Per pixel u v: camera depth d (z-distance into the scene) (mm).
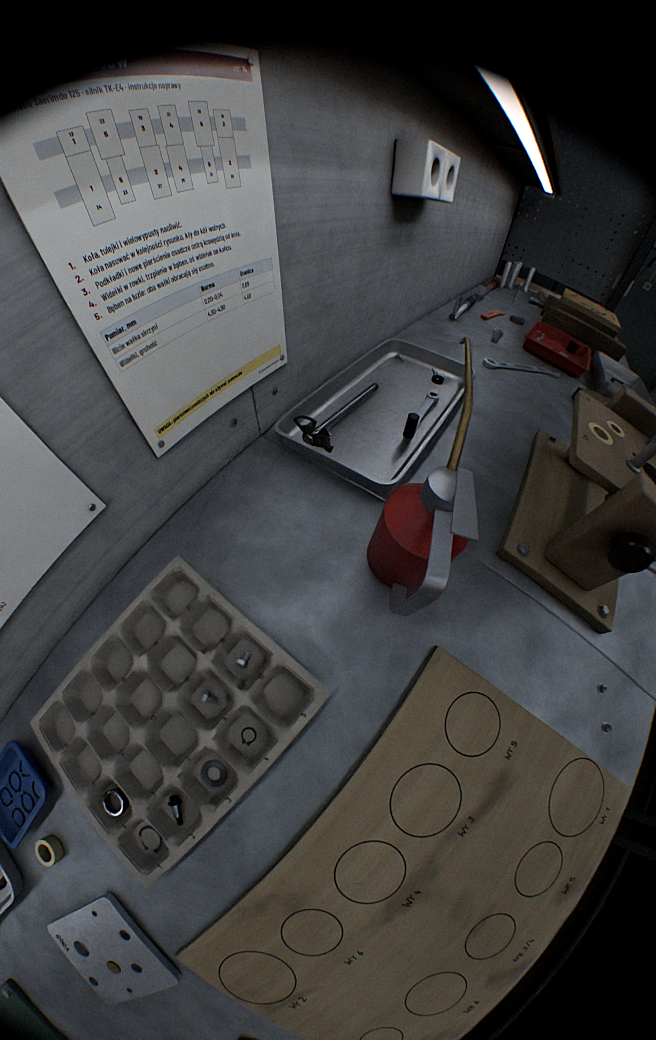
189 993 113
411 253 319
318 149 117
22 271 79
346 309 315
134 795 190
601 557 186
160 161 75
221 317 198
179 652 251
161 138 63
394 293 369
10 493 150
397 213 233
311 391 384
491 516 285
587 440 178
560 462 294
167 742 218
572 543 203
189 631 253
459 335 477
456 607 248
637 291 1048
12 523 161
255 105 64
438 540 160
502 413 358
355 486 313
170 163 79
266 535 295
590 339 442
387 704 221
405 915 140
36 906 143
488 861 150
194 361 210
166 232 116
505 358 436
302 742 215
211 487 329
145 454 236
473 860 153
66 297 106
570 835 142
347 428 352
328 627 252
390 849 167
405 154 144
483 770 184
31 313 99
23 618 210
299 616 258
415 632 243
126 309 139
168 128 59
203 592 256
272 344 263
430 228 300
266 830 186
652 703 175
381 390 385
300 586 270
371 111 94
